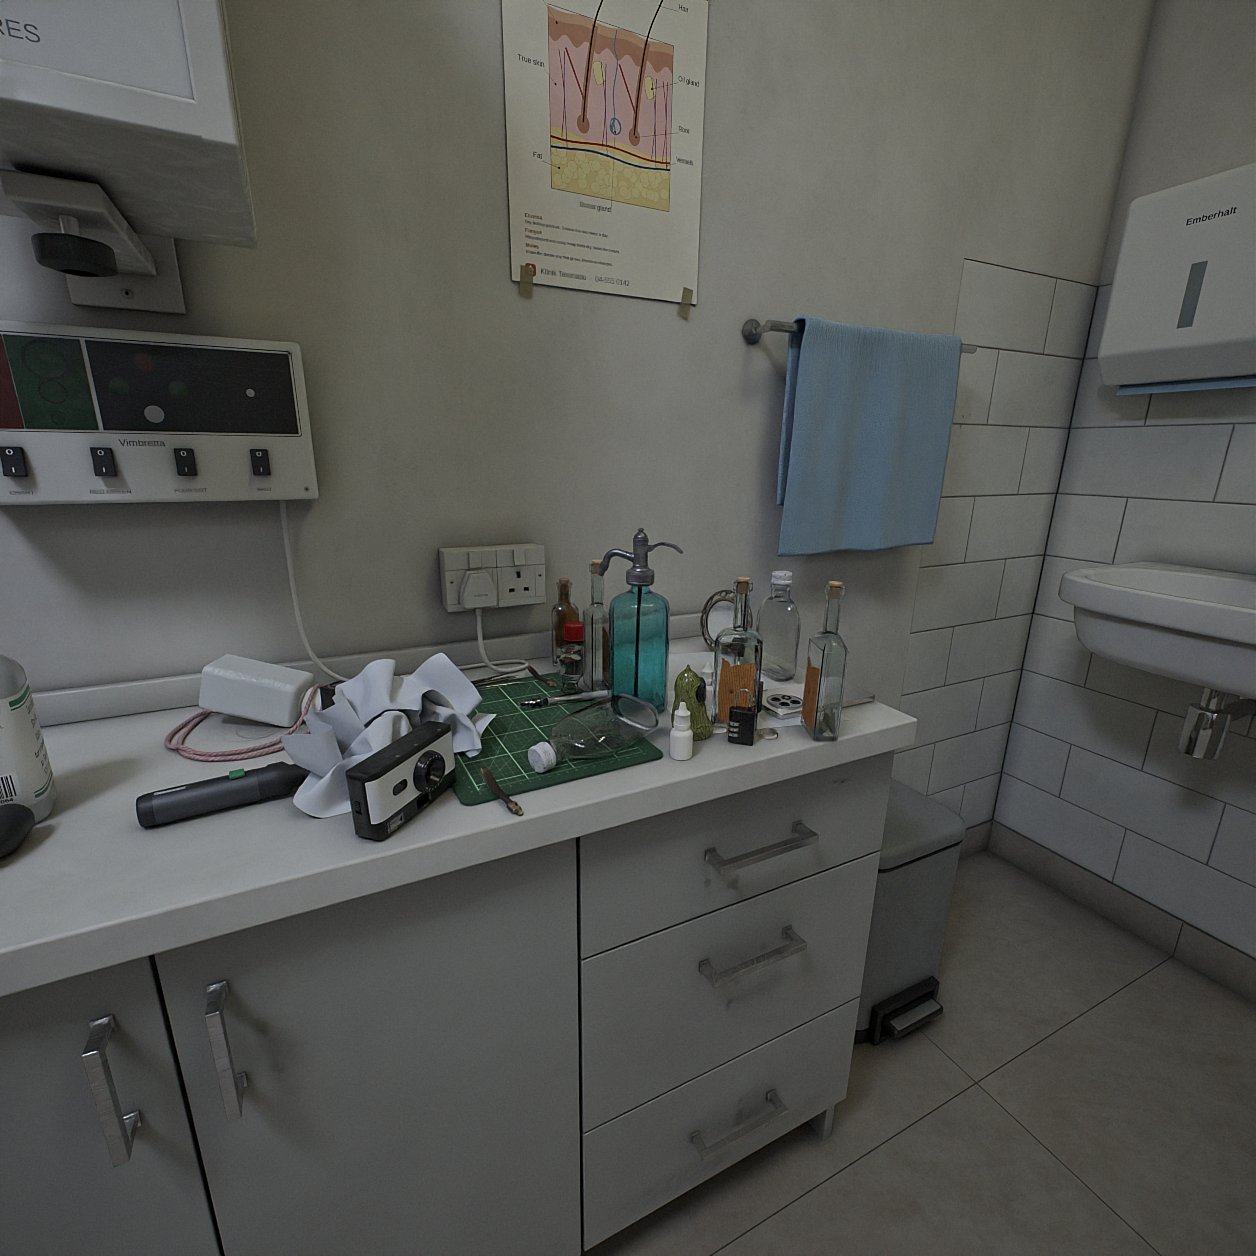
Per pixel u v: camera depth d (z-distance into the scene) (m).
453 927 0.588
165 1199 0.530
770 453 1.117
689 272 0.962
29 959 0.419
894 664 1.413
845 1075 0.967
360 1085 0.586
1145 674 1.400
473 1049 0.635
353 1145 0.600
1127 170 1.325
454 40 0.759
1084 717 1.523
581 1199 0.778
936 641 1.459
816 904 0.827
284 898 0.485
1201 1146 1.024
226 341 0.665
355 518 0.843
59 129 0.421
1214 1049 1.191
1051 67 1.179
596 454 0.972
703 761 0.669
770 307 1.043
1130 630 1.089
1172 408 1.303
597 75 0.836
